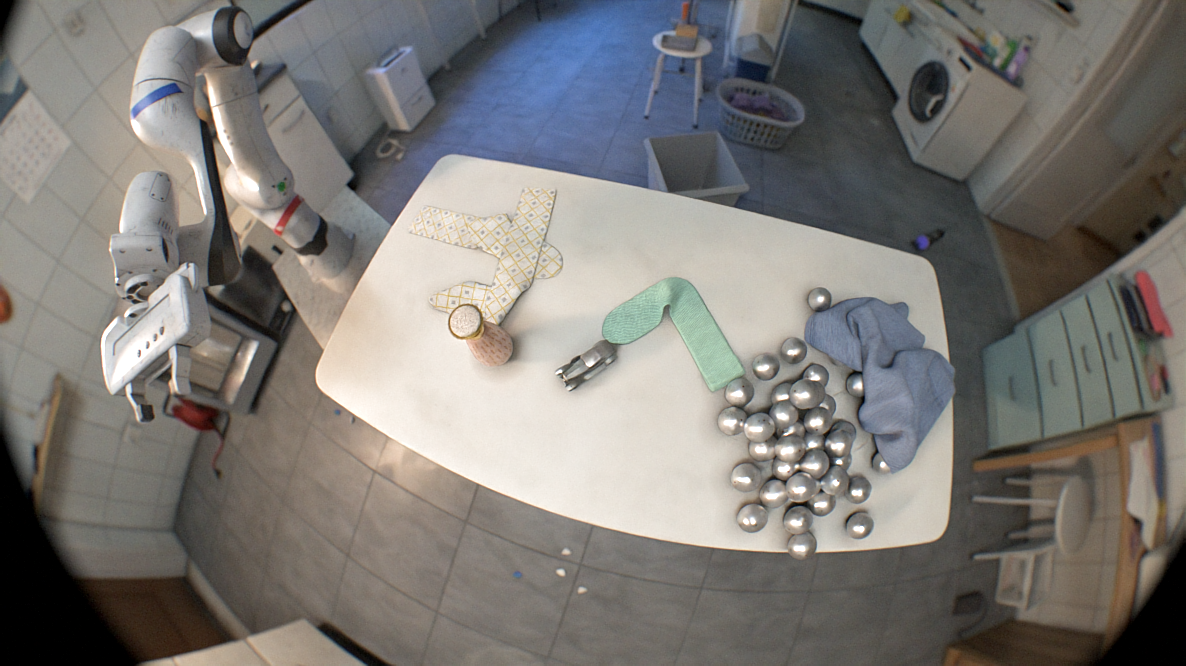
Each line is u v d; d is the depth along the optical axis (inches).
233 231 12.72
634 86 85.72
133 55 15.36
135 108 6.39
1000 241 58.64
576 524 34.91
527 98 83.28
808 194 65.60
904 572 25.08
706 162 58.72
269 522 27.00
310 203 52.89
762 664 20.82
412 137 76.51
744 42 72.73
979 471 31.23
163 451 22.16
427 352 19.93
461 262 23.74
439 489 36.26
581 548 32.96
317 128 50.39
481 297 22.12
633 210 26.28
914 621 19.22
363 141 75.30
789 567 29.57
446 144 74.23
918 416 16.10
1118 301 15.40
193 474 26.39
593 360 18.61
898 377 15.31
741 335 20.78
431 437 16.89
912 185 68.41
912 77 70.95
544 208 26.29
